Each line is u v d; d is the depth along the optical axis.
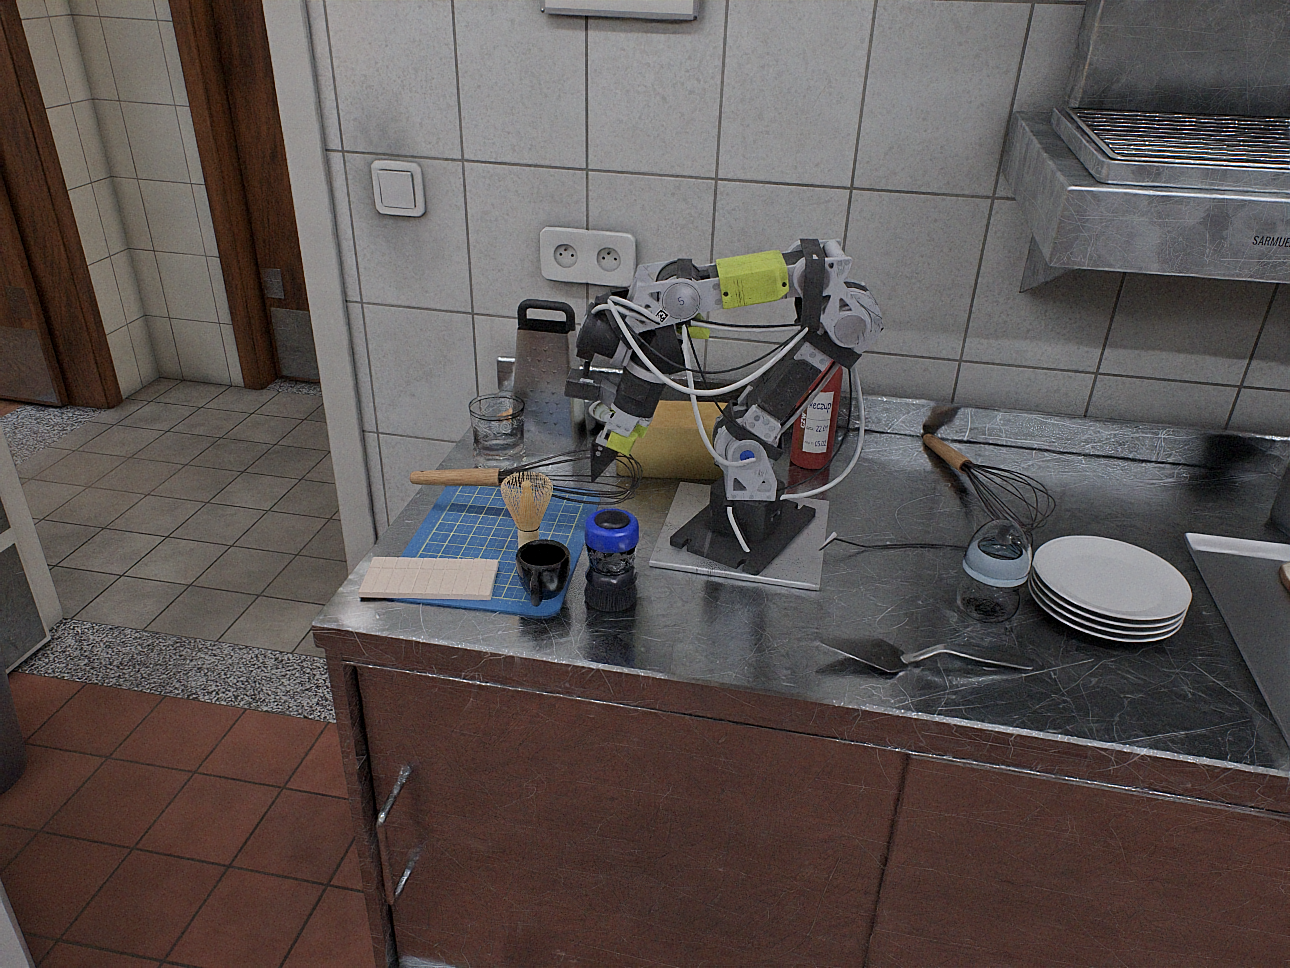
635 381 1.180
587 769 1.233
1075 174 1.020
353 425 1.831
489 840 1.334
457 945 1.460
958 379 1.576
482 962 1.467
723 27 1.400
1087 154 1.037
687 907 1.319
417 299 1.697
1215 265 0.983
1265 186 0.956
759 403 1.199
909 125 1.413
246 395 3.737
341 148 1.595
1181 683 1.089
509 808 1.296
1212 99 1.229
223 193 3.416
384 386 1.794
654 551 1.271
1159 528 1.370
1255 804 1.029
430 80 1.516
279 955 1.751
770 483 1.244
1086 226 0.989
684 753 1.188
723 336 1.619
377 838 1.374
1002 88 1.368
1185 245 0.980
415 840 1.364
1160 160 0.972
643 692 1.093
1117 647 1.140
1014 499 1.429
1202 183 0.965
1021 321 1.513
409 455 1.856
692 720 1.160
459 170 1.574
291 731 2.222
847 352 1.165
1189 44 1.207
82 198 3.366
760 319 1.593
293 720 2.252
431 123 1.547
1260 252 0.970
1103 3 1.204
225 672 2.387
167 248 3.575
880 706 1.043
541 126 1.515
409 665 1.175
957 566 1.275
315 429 3.509
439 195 1.600
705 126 1.468
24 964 1.181
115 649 2.452
